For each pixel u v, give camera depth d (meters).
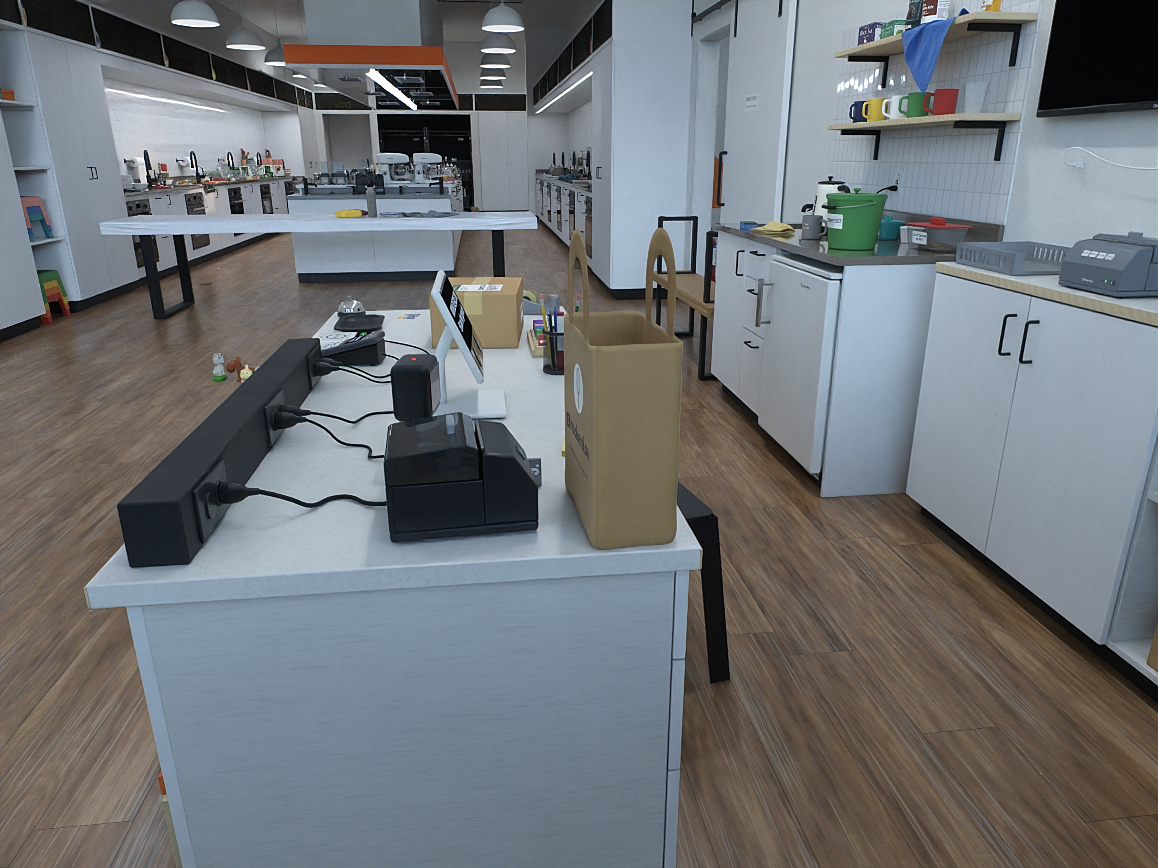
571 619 1.029
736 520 2.833
